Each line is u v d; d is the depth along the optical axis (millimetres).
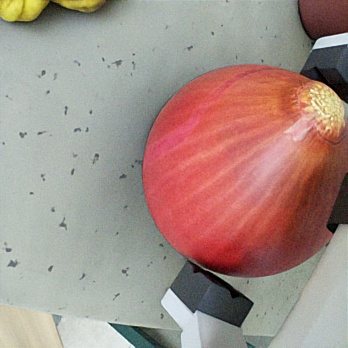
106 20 113
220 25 151
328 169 82
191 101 94
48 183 109
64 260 117
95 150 119
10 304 106
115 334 1142
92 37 110
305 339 50
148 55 127
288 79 84
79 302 124
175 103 100
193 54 143
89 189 120
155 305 153
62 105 108
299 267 258
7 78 94
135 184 134
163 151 95
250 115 81
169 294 96
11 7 77
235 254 91
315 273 57
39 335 328
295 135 77
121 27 117
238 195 82
